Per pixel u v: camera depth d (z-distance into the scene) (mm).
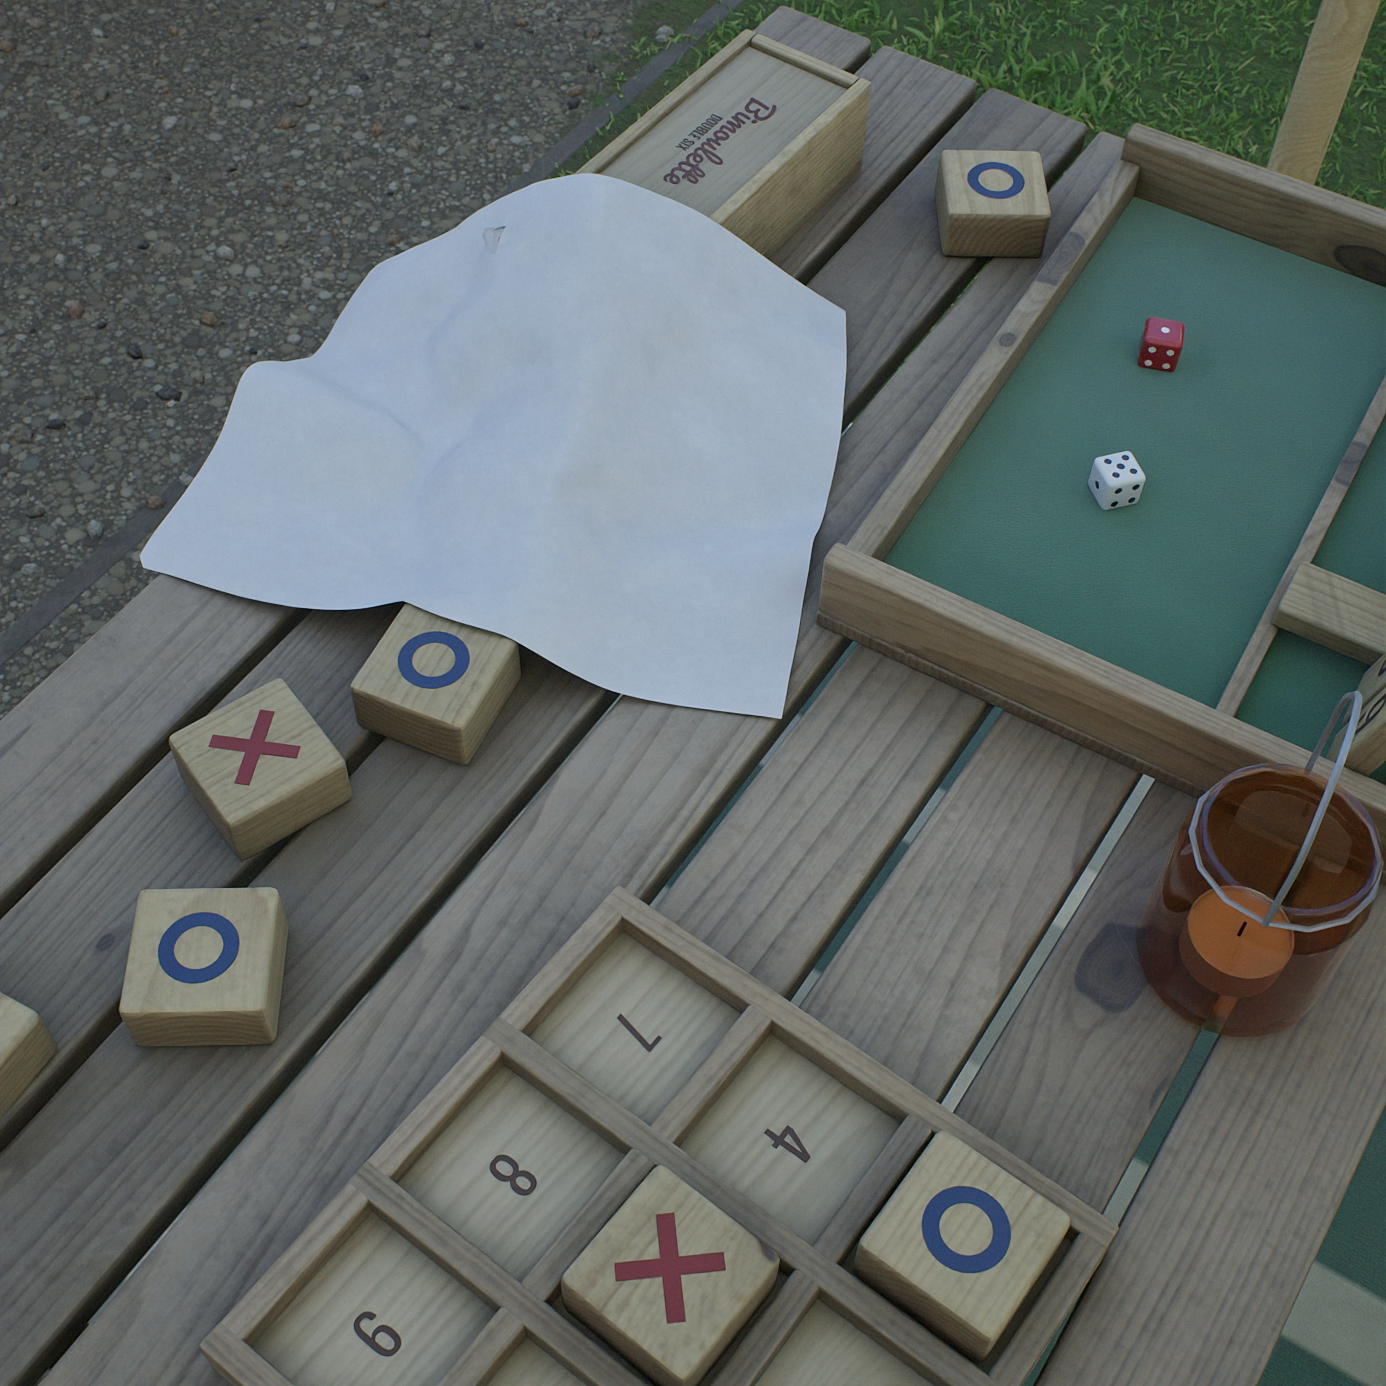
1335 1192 626
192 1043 645
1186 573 776
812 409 824
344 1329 583
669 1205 580
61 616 1351
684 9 1819
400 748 727
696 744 731
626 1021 648
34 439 1456
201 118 1701
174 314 1544
